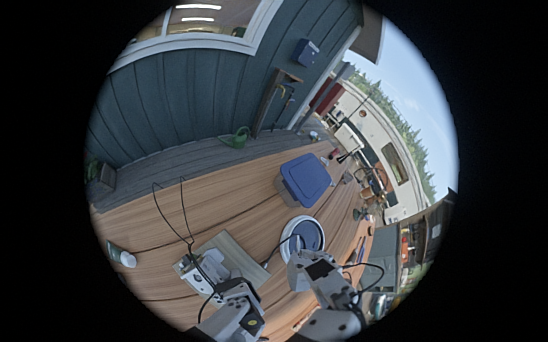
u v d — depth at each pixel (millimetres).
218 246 145
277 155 364
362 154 3256
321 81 1116
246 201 236
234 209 214
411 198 1440
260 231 209
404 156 1705
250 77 749
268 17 215
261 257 174
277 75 719
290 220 246
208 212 185
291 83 1006
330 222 299
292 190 212
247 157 1230
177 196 167
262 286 130
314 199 220
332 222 302
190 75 427
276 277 153
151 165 634
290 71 834
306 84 1105
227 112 988
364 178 2803
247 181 265
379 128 2374
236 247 158
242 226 200
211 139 1146
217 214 192
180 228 137
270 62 671
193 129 874
